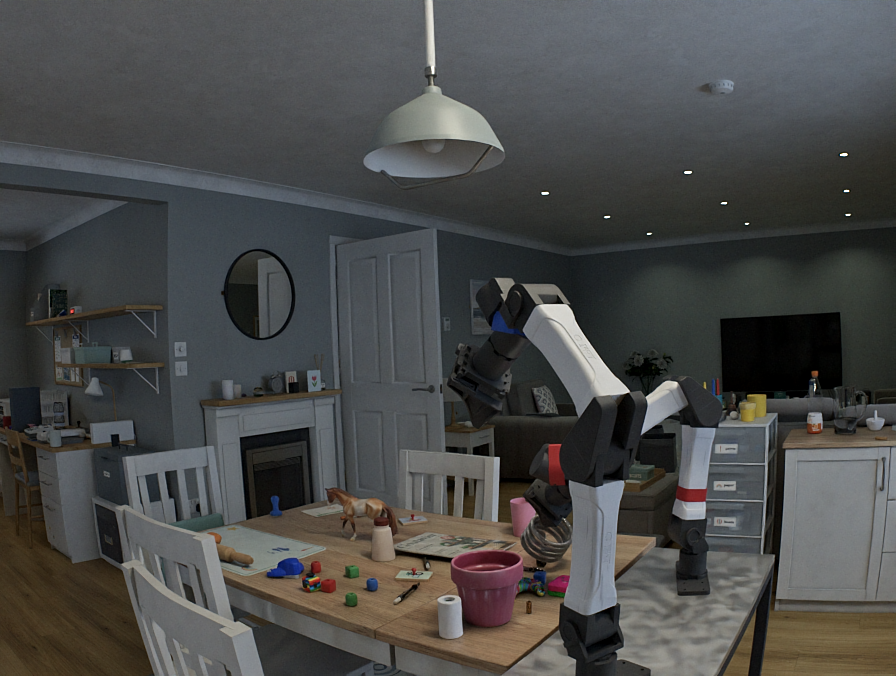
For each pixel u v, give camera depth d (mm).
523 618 1207
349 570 1477
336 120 3134
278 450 4189
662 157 3957
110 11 1766
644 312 7696
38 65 2023
